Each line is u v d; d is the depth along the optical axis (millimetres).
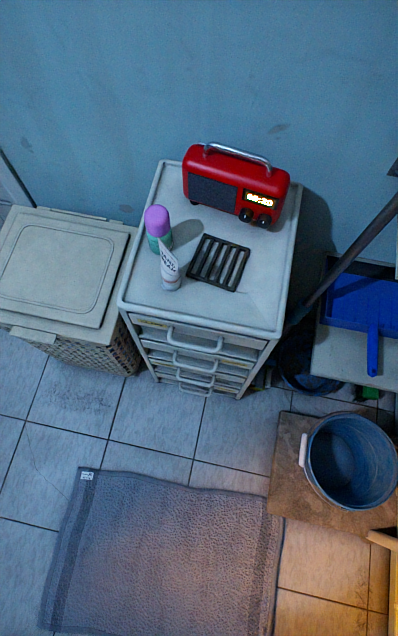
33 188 1065
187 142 792
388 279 1002
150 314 702
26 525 1227
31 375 1397
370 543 1198
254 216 732
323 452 1262
